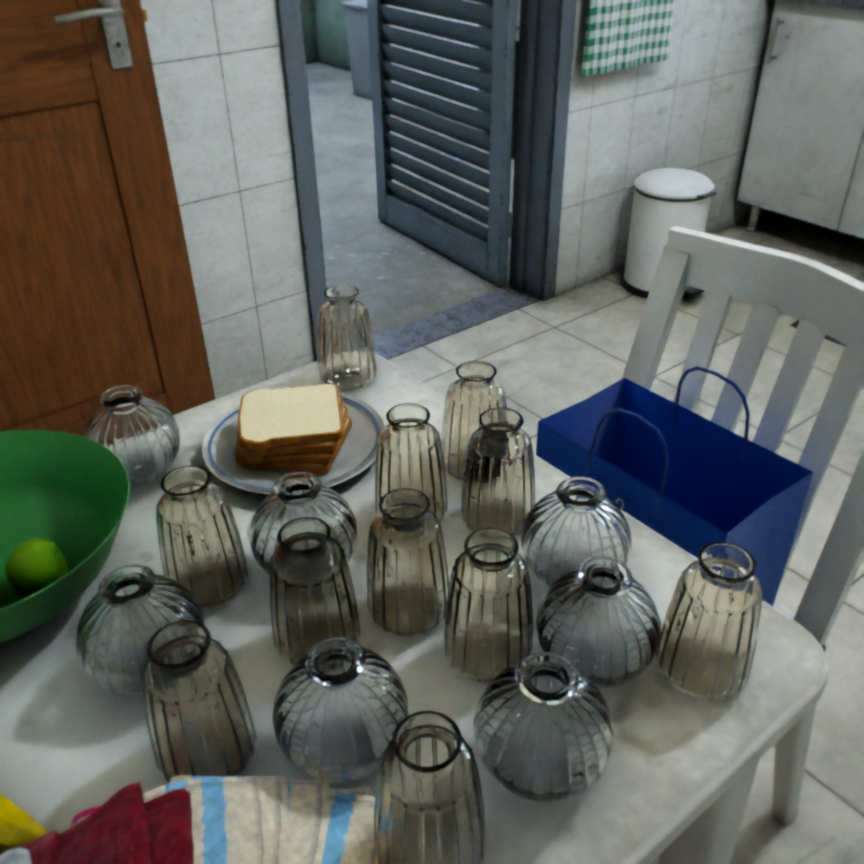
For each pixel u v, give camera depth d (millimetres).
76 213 1645
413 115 3057
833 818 1323
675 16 2655
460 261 3087
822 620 1036
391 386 1046
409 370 2485
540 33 2433
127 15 1545
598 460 972
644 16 2517
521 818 577
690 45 2758
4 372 1695
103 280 1737
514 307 2810
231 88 1880
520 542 807
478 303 2839
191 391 1984
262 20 1855
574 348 2579
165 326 1868
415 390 1038
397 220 3367
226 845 521
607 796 590
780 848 1285
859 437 2170
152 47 1740
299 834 547
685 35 2722
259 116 1949
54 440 814
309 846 543
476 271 3022
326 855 544
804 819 1323
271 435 869
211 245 2017
